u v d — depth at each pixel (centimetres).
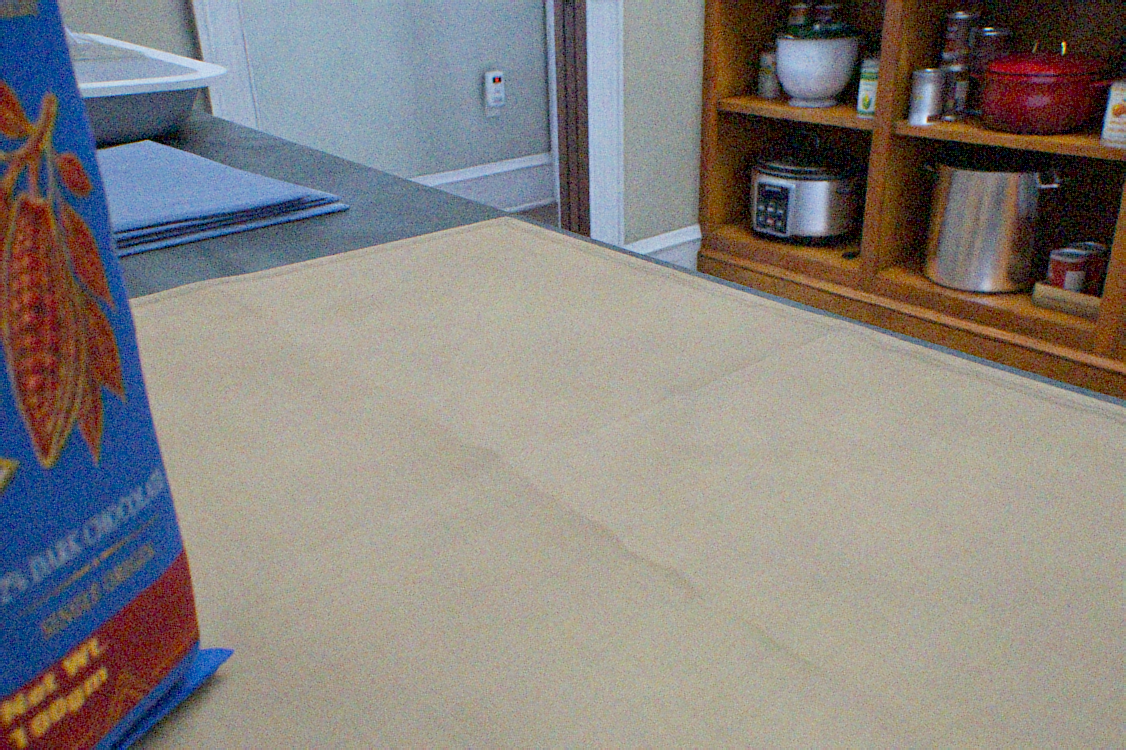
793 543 16.5
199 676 13.5
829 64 274.1
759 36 305.9
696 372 22.7
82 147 10.7
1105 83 225.0
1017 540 16.5
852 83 301.3
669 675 13.7
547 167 421.6
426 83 377.0
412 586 15.7
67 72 10.5
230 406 22.0
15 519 10.3
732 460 19.1
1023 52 261.4
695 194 309.8
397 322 26.4
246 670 14.1
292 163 45.3
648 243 301.1
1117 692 13.3
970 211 246.9
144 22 199.3
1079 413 20.5
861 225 310.9
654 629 14.5
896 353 23.5
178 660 12.9
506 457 18.9
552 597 15.3
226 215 34.9
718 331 25.1
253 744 12.9
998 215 244.5
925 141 268.7
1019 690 13.4
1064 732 12.7
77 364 10.8
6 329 10.0
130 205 35.3
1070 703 13.2
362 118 364.4
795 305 26.9
